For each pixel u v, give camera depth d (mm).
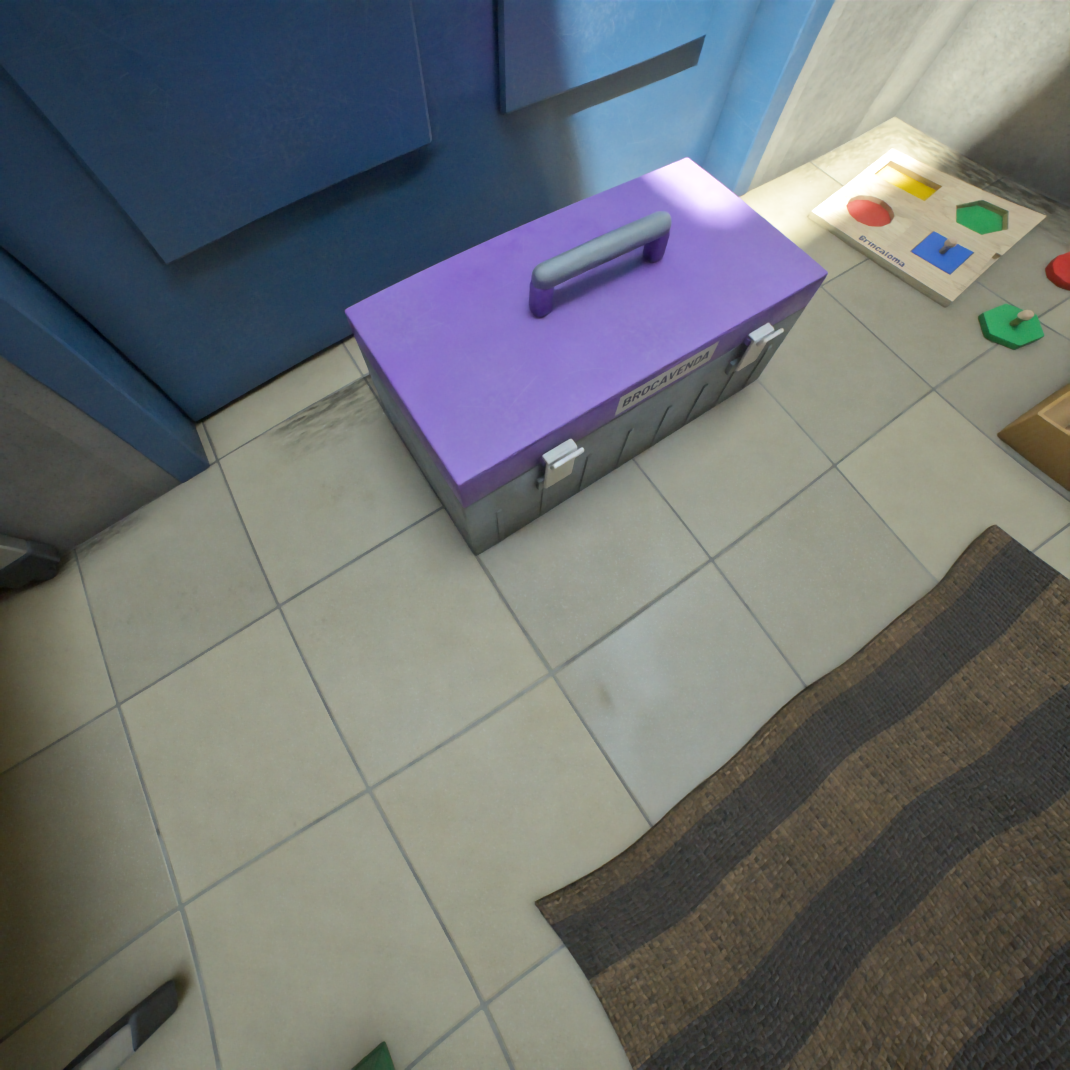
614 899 384
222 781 434
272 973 379
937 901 378
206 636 485
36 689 469
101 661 477
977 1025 355
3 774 441
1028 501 507
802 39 516
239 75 327
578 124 522
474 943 383
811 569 489
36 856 416
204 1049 365
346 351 606
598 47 451
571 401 372
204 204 379
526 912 391
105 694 465
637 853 396
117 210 355
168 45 299
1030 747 416
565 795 425
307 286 511
